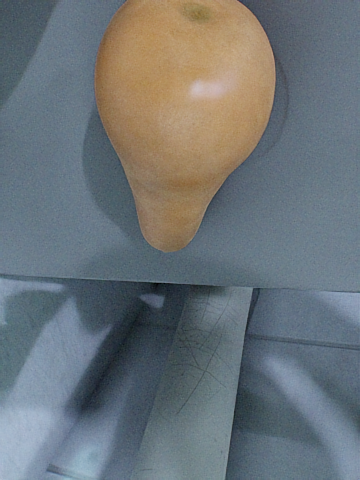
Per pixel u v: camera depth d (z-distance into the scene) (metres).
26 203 0.277
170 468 0.351
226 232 0.226
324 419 0.453
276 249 0.219
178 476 0.346
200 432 0.379
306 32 0.164
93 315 0.573
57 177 0.254
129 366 0.593
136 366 0.589
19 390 0.457
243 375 0.529
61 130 0.235
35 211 0.278
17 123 0.245
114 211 0.250
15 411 0.452
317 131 0.181
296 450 0.434
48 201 0.268
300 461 0.423
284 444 0.442
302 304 0.604
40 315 0.485
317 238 0.207
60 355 0.514
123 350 0.623
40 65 0.219
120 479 0.458
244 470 0.431
